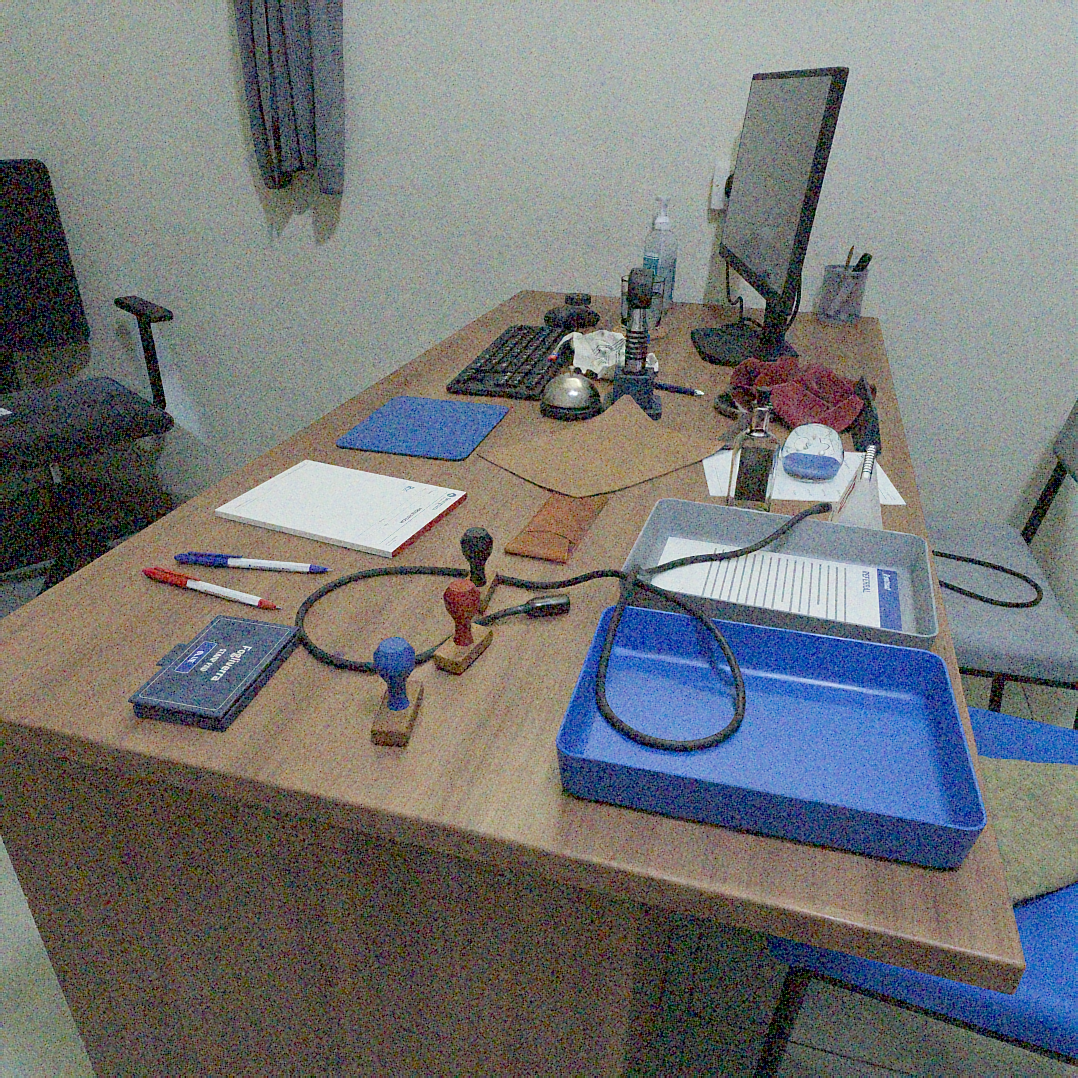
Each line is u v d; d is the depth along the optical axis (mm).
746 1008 1202
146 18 1865
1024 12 1440
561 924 549
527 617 711
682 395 1241
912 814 520
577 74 1675
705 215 1724
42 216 2050
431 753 564
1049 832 867
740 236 1461
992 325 1666
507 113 1743
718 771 550
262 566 769
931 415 1774
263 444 2293
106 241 2148
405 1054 673
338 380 2138
